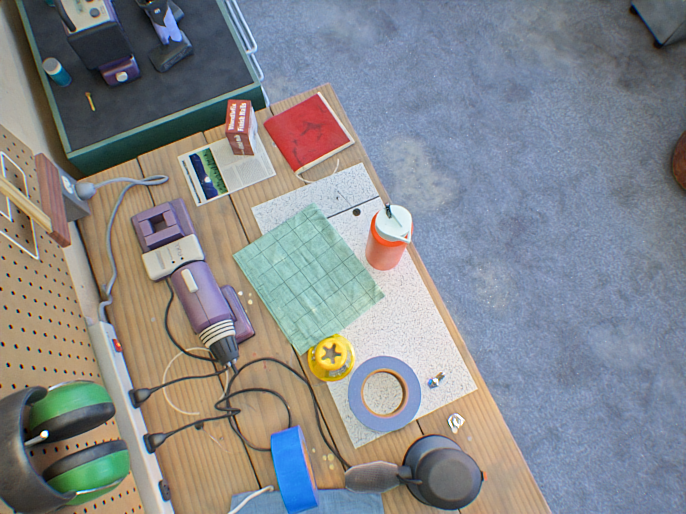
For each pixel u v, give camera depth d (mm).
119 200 1062
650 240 2010
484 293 1940
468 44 2264
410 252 1045
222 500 907
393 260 961
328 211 1067
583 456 1777
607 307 1930
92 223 1054
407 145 2116
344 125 1127
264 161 1098
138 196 1072
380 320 1002
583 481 1754
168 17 1031
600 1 2342
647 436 1798
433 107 2170
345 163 1100
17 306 643
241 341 978
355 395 915
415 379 924
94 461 525
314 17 2295
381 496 912
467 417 953
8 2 1263
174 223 998
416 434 943
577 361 1871
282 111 1135
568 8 2328
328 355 982
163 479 827
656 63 2248
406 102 2175
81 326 805
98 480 523
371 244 920
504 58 2245
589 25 2302
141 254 1036
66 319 763
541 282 1955
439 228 2013
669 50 2269
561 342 1890
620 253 1993
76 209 973
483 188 2065
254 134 1089
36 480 436
